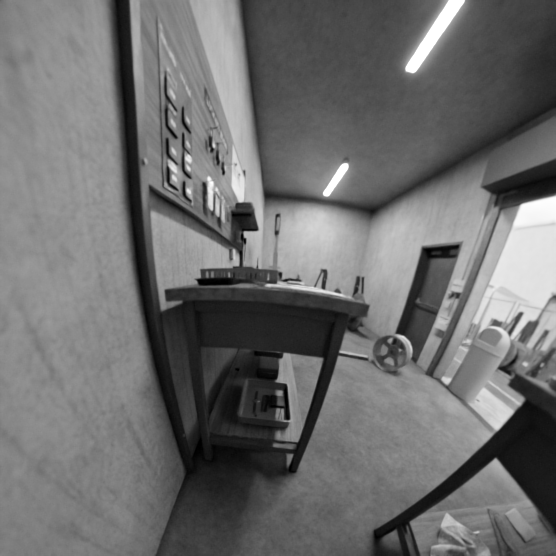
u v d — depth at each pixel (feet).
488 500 2.350
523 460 0.696
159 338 1.765
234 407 3.725
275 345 2.087
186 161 1.204
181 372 2.712
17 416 0.624
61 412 0.903
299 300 1.534
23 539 0.585
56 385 0.850
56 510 0.833
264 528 2.564
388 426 4.394
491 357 4.386
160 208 1.331
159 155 0.893
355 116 2.984
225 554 2.245
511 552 1.058
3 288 0.448
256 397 3.966
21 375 0.628
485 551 1.182
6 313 0.494
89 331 1.033
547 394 0.505
